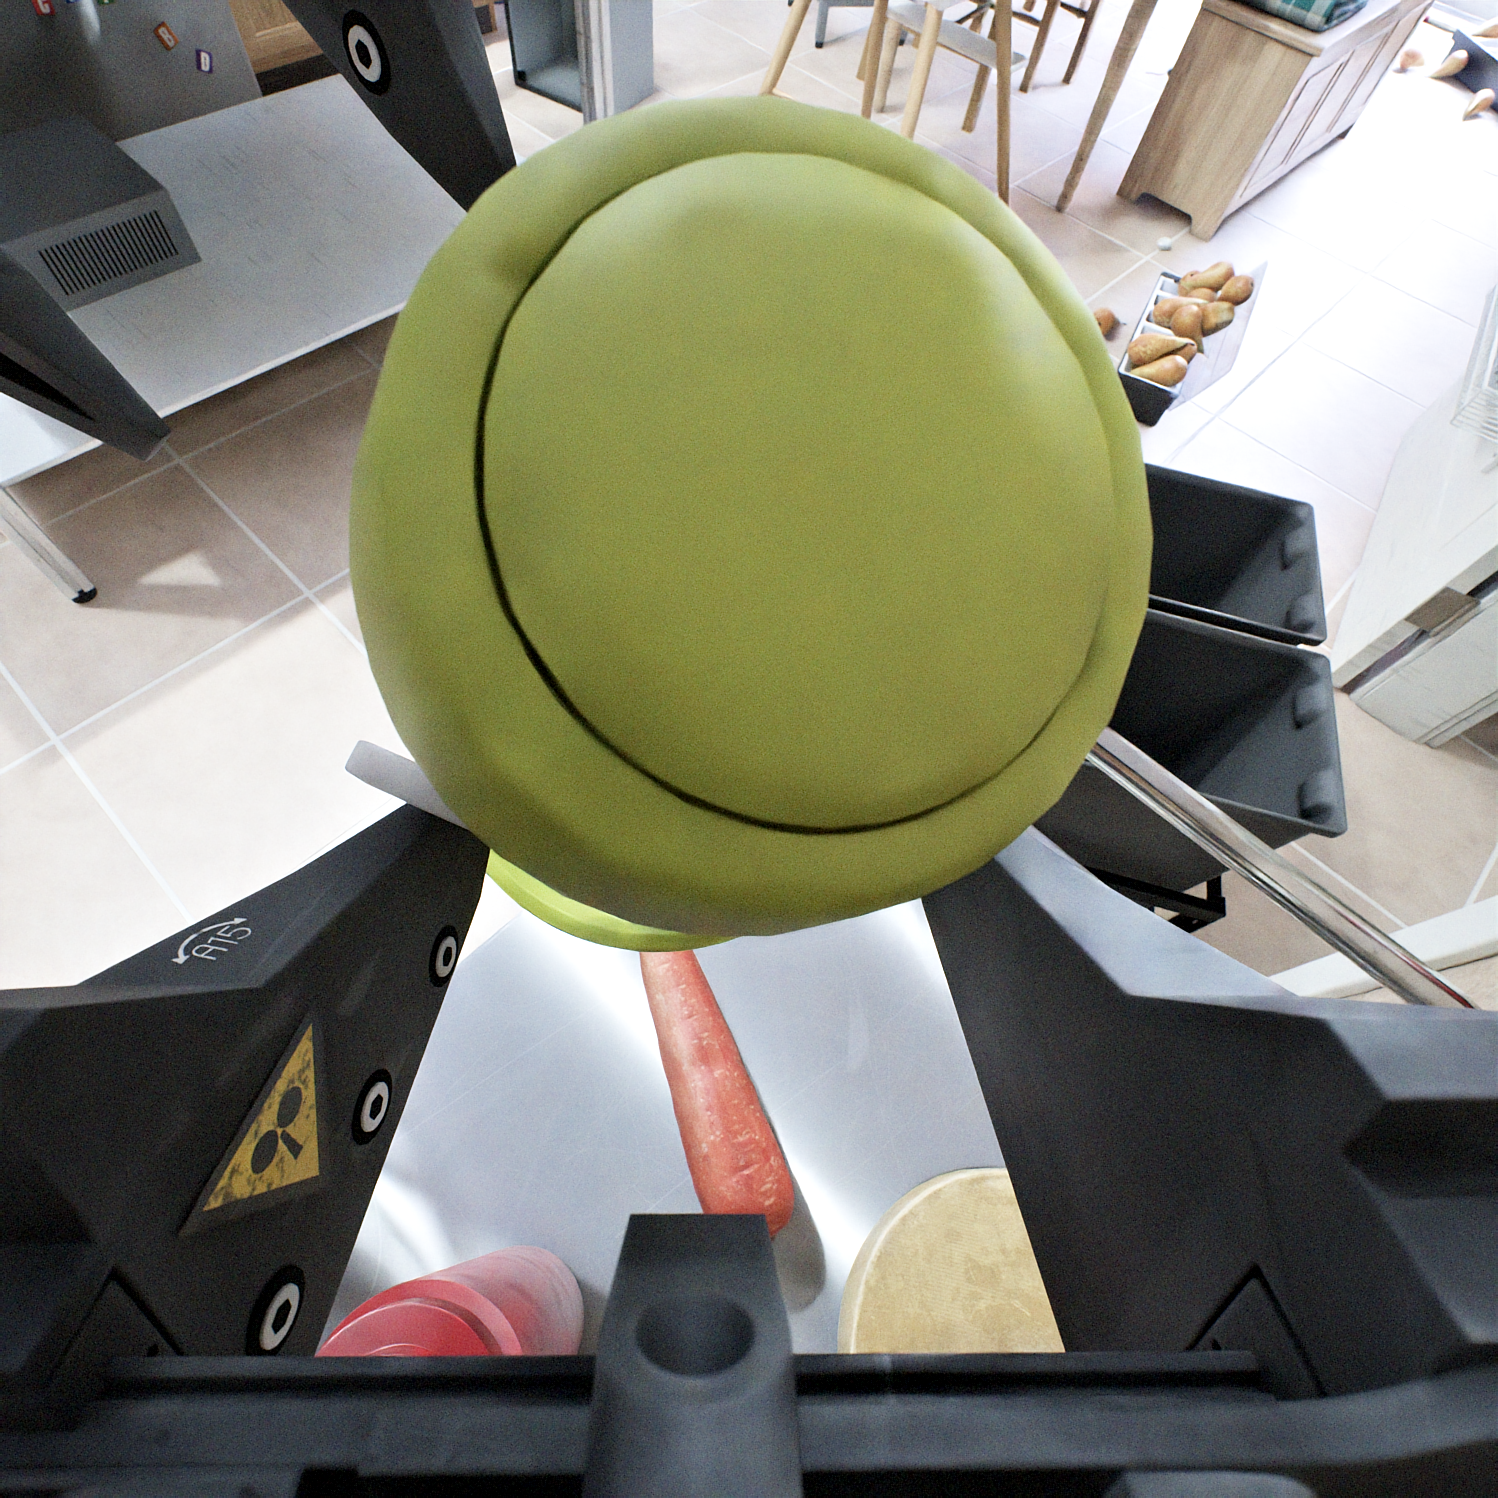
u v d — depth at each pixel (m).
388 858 0.094
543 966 0.390
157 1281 0.062
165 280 1.558
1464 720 1.478
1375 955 0.398
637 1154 0.355
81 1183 0.054
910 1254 0.320
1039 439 0.051
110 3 1.763
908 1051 0.384
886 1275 0.315
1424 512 1.586
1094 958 0.079
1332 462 1.925
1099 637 0.055
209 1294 0.068
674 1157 0.356
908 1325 0.308
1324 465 1.918
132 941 1.203
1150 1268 0.073
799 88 2.600
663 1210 0.346
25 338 0.072
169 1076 0.062
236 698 1.408
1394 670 1.497
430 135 0.107
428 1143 0.351
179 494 1.614
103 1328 0.056
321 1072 0.082
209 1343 0.069
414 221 1.708
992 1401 0.057
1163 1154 0.071
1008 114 2.060
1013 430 0.050
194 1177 0.066
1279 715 1.037
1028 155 2.507
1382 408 2.039
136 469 1.636
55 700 1.380
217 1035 0.067
